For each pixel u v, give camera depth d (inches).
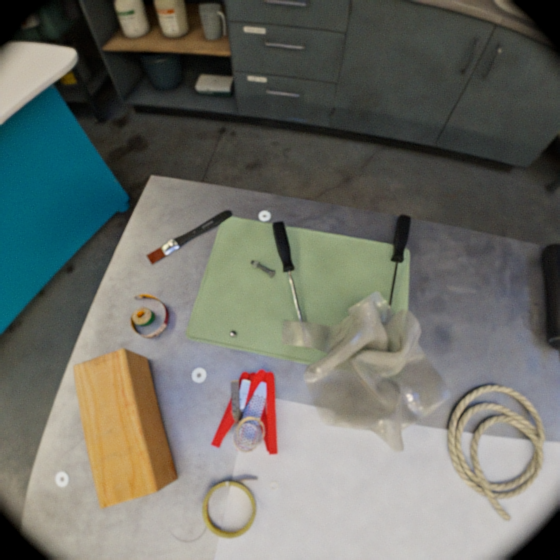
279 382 20.79
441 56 50.77
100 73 76.86
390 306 22.29
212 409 20.07
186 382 20.73
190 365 21.18
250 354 21.52
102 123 78.21
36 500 17.34
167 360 21.30
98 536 16.77
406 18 46.52
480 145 65.45
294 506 17.81
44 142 44.05
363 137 74.38
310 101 65.55
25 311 57.54
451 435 19.01
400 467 18.66
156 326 22.25
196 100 74.76
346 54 54.66
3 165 40.41
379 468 18.66
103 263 61.83
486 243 25.24
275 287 23.42
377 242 25.04
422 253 24.79
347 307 22.83
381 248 24.82
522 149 63.20
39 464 18.30
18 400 50.79
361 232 25.52
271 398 19.63
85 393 17.04
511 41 44.40
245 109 70.61
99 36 59.89
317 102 65.44
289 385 20.72
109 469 15.48
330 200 68.34
